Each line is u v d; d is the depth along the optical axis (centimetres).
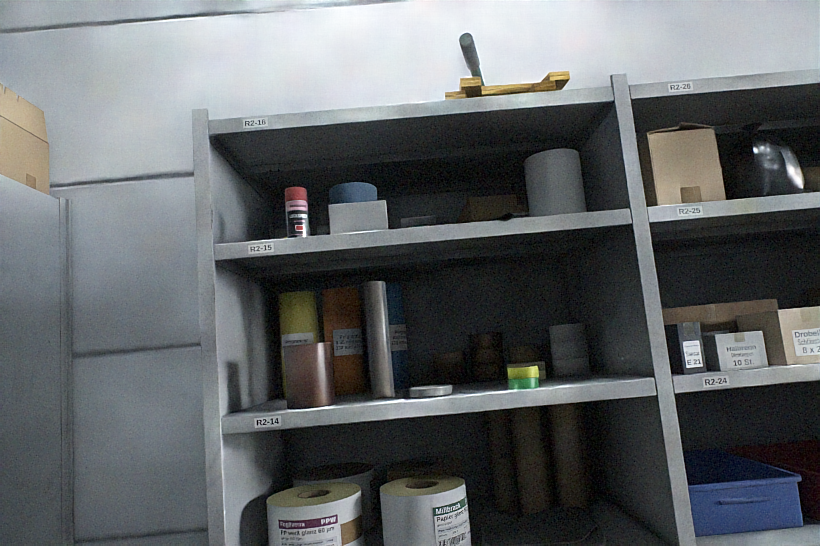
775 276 195.9
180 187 202.0
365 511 161.7
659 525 134.9
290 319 171.9
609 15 210.9
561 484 157.9
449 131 153.3
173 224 200.2
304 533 130.1
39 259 183.1
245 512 141.8
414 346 192.5
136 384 192.7
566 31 210.0
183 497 187.8
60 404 187.3
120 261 198.4
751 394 190.5
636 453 145.3
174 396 192.2
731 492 133.4
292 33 209.8
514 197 161.4
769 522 132.7
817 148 198.4
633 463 147.9
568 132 161.9
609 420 163.5
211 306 128.1
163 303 196.4
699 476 170.2
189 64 208.2
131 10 211.0
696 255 196.8
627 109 134.5
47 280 186.2
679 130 142.2
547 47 209.2
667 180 136.3
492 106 134.6
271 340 183.8
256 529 149.7
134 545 185.8
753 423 189.2
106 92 206.7
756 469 150.1
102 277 197.6
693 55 208.8
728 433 188.8
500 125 152.3
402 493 135.0
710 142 137.6
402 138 155.3
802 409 189.9
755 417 189.5
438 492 132.8
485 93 139.0
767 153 137.3
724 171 145.0
